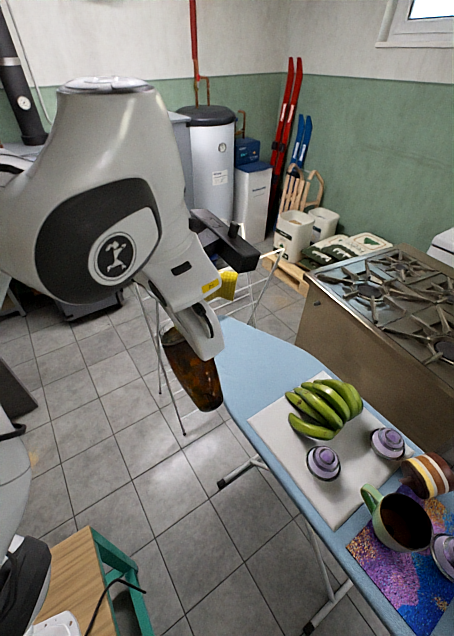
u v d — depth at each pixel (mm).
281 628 1156
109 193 200
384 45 2100
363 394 1368
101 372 2073
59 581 748
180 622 1170
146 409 1858
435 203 2221
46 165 192
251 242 3337
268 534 1378
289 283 2791
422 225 2354
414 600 578
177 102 2532
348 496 713
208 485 1534
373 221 2685
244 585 1248
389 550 635
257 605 1203
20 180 195
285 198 3276
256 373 986
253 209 3071
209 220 390
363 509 695
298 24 2581
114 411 1850
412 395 1118
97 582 746
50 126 2160
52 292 204
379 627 1155
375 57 2191
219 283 305
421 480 663
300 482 737
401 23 2069
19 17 1788
